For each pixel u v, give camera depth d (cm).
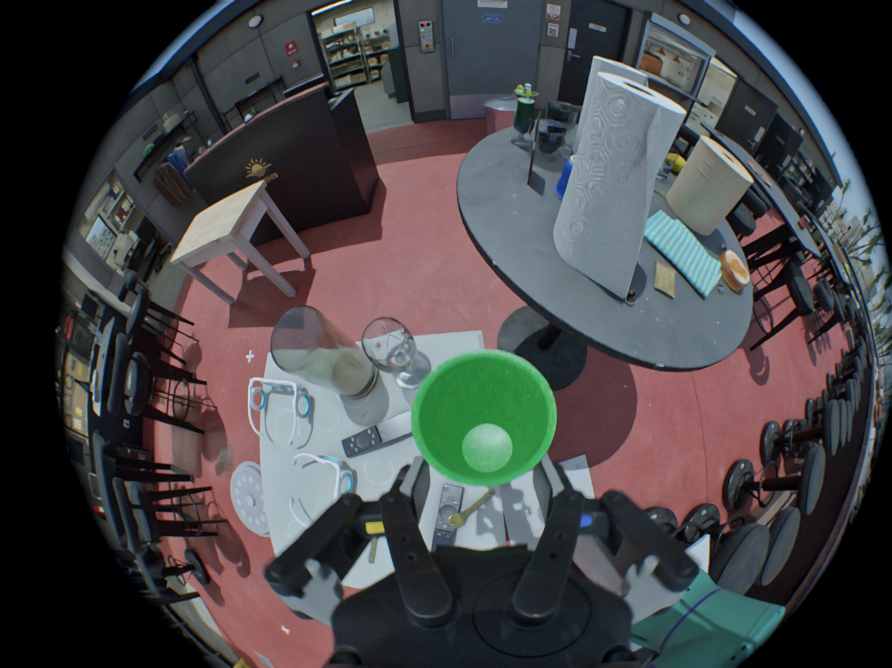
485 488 40.7
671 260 39.2
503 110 171.5
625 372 135.0
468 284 157.4
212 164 90.0
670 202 46.2
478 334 51.7
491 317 148.9
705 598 12.7
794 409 109.5
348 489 39.2
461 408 20.3
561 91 219.3
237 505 70.4
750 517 79.7
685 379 131.4
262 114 79.9
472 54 167.3
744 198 72.1
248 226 104.7
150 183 80.8
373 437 42.1
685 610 13.4
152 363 86.7
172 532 44.6
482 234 41.9
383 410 46.1
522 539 103.1
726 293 37.9
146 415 71.5
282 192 141.8
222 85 90.1
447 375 17.0
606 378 134.2
